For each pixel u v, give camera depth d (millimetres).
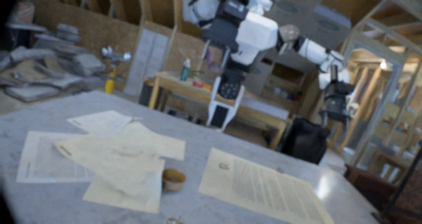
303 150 2119
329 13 2501
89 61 3101
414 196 1657
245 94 2182
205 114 3825
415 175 1806
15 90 2019
